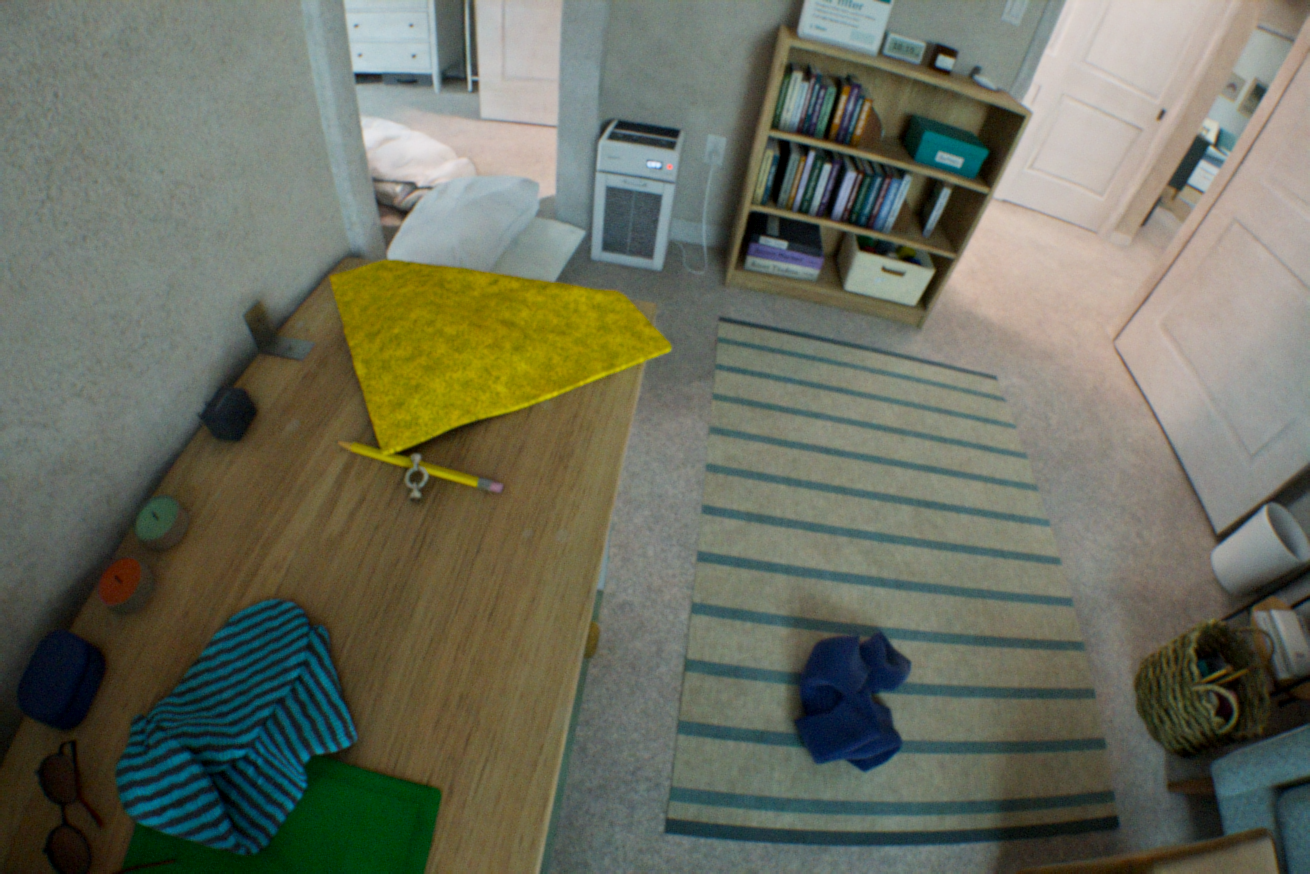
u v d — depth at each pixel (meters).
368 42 2.879
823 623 1.169
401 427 0.395
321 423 0.401
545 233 1.827
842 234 2.024
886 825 0.884
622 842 0.839
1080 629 1.209
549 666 0.309
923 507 1.418
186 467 0.353
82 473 0.279
